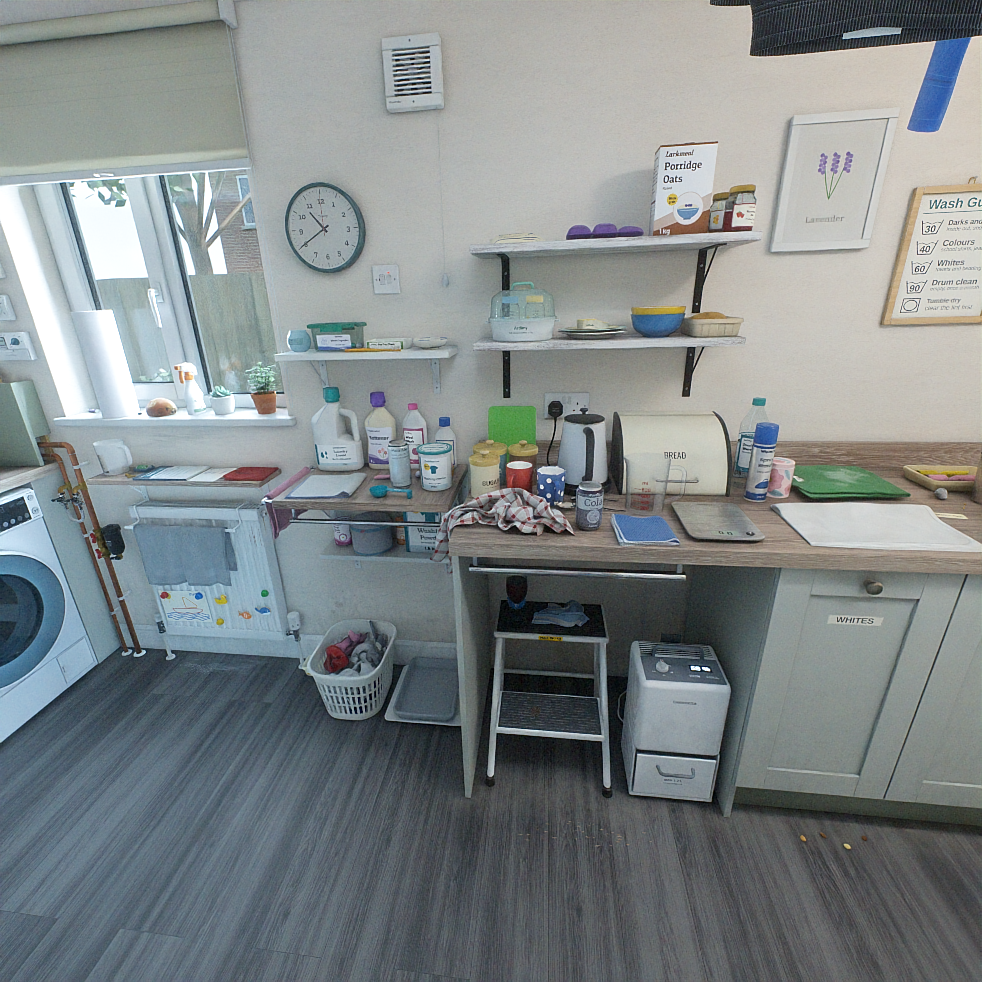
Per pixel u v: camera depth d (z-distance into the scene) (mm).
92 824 1543
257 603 2063
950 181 1343
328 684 1809
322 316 1690
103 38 1466
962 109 1287
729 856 1397
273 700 2003
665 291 1528
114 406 1898
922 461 1593
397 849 1444
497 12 1337
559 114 1401
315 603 2134
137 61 1474
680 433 1483
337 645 1964
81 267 1901
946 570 1102
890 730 1293
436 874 1378
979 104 1279
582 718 1576
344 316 1680
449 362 1691
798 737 1348
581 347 1409
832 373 1550
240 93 1483
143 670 2194
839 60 1283
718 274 1493
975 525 1229
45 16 1468
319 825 1517
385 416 1721
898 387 1541
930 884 1316
